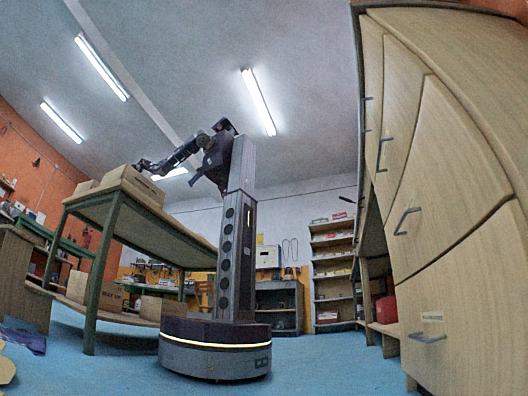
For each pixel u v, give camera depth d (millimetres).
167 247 1717
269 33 2222
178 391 471
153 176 4540
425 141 282
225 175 1394
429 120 253
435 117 234
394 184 489
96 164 4177
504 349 86
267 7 1943
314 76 2715
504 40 202
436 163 259
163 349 683
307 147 3889
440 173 251
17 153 2605
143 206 1108
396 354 791
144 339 1318
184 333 688
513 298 96
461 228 205
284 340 2294
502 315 106
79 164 4142
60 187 3717
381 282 3149
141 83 2683
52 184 3502
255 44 2346
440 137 233
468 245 188
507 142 129
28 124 2851
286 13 2002
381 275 2789
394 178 481
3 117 2169
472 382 114
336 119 3331
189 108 3148
